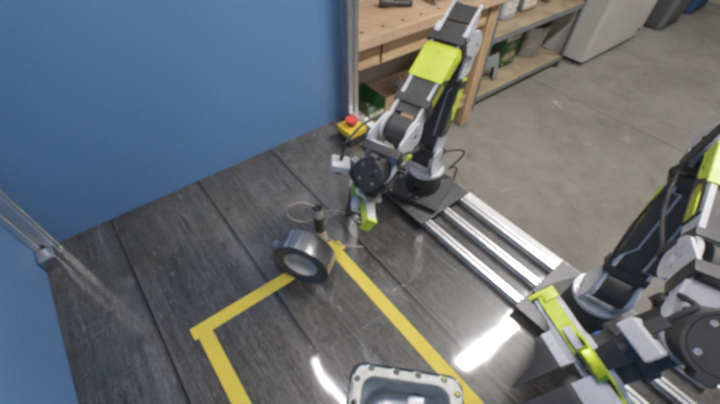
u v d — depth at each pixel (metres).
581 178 2.226
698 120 2.644
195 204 0.983
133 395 0.666
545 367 0.406
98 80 0.742
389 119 0.678
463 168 2.282
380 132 0.674
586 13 2.939
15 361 0.556
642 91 2.909
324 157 1.117
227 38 0.853
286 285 0.820
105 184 0.882
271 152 1.131
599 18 2.882
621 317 0.729
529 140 2.476
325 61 1.072
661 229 0.445
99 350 0.720
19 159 0.739
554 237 1.921
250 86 0.967
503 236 0.909
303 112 1.138
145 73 0.789
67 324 0.756
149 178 0.945
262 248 0.887
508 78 2.839
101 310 0.777
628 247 0.583
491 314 0.776
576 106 2.759
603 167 2.295
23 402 0.522
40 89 0.692
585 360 0.380
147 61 0.777
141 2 0.708
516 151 2.397
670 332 0.326
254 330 0.749
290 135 1.162
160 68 0.802
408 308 0.784
